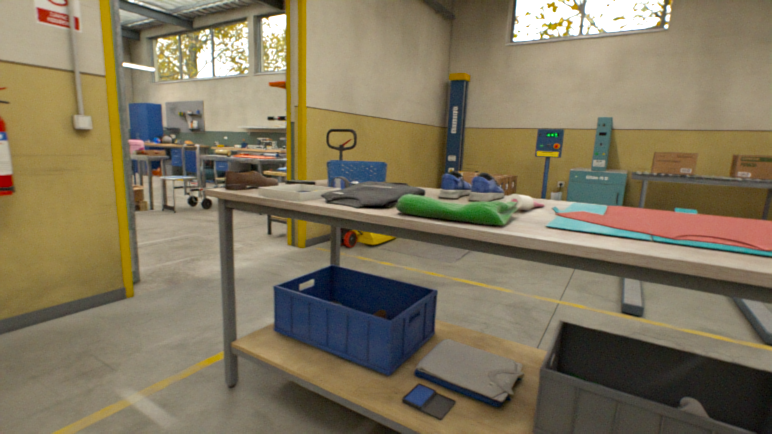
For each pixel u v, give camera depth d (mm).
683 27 4753
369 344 1459
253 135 9024
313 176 3944
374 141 4801
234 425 1460
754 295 731
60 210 2199
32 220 2099
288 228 3998
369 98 4595
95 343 1995
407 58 5218
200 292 2709
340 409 1571
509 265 3632
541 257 925
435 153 6357
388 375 1421
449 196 1488
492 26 5921
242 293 2721
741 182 4138
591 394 1068
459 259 3765
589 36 5261
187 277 2991
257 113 8857
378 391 1345
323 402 1610
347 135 4330
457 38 6226
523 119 5866
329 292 2017
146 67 9839
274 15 8304
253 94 8842
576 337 1428
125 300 2529
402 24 5004
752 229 1043
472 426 1193
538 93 5708
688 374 1262
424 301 1607
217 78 9420
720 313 2699
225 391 1655
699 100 4765
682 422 964
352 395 1318
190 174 10533
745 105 4554
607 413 1053
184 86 10151
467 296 2828
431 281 3115
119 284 2513
